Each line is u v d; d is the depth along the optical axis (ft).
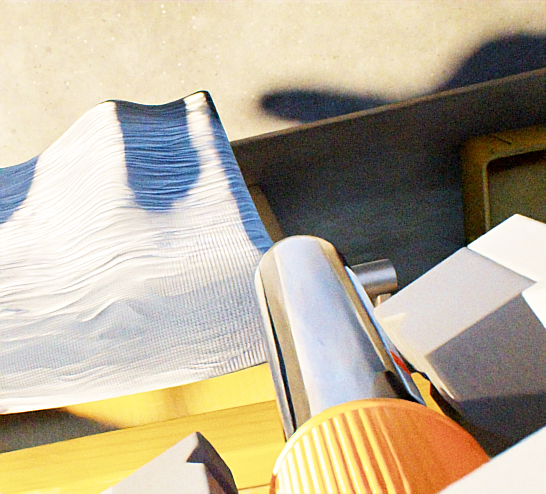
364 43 3.914
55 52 3.943
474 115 3.212
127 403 2.724
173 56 3.941
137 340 1.404
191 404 2.713
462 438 0.245
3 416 2.755
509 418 0.244
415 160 3.266
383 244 3.369
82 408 2.734
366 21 3.885
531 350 0.241
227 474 0.296
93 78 3.976
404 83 3.967
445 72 3.951
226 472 0.297
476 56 3.928
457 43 3.911
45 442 2.757
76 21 3.899
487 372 0.242
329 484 0.223
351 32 3.900
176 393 2.711
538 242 0.255
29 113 4.030
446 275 0.274
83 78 3.977
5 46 3.938
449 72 3.950
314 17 3.882
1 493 1.361
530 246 0.256
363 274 1.425
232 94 3.991
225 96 3.994
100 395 1.477
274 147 3.257
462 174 3.239
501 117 3.213
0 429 2.761
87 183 1.832
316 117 4.019
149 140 1.976
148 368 1.428
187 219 1.617
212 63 3.949
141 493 0.279
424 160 3.265
